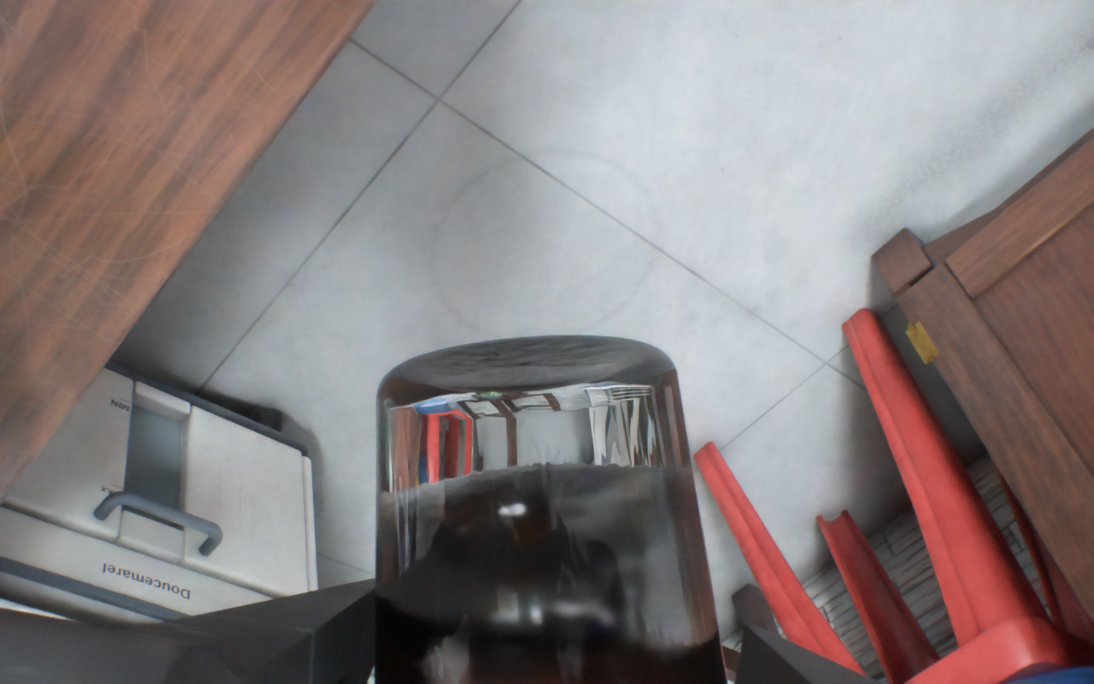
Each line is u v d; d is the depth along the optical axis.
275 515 1.129
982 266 1.121
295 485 1.178
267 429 1.214
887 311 1.334
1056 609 1.289
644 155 1.126
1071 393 1.006
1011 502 1.388
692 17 1.030
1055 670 1.070
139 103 0.208
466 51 1.018
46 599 0.925
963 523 1.143
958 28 1.082
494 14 0.998
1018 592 1.099
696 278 1.250
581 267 1.214
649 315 1.278
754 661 0.153
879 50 1.085
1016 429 1.026
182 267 1.132
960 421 1.500
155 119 0.211
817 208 1.209
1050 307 1.054
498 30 1.009
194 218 0.227
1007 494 1.397
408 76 1.026
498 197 1.134
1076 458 0.973
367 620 0.152
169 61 0.203
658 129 1.108
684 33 1.040
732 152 1.141
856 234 1.243
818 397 1.421
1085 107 1.172
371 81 1.024
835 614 1.645
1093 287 1.028
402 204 1.121
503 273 1.202
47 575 0.908
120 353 1.195
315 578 1.121
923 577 1.558
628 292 1.249
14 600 0.920
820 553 1.663
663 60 1.056
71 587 0.917
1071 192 1.075
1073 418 0.996
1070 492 0.966
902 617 1.455
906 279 1.214
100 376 1.085
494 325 1.251
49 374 0.249
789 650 0.147
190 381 1.238
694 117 1.105
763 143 1.139
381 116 1.050
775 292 1.284
